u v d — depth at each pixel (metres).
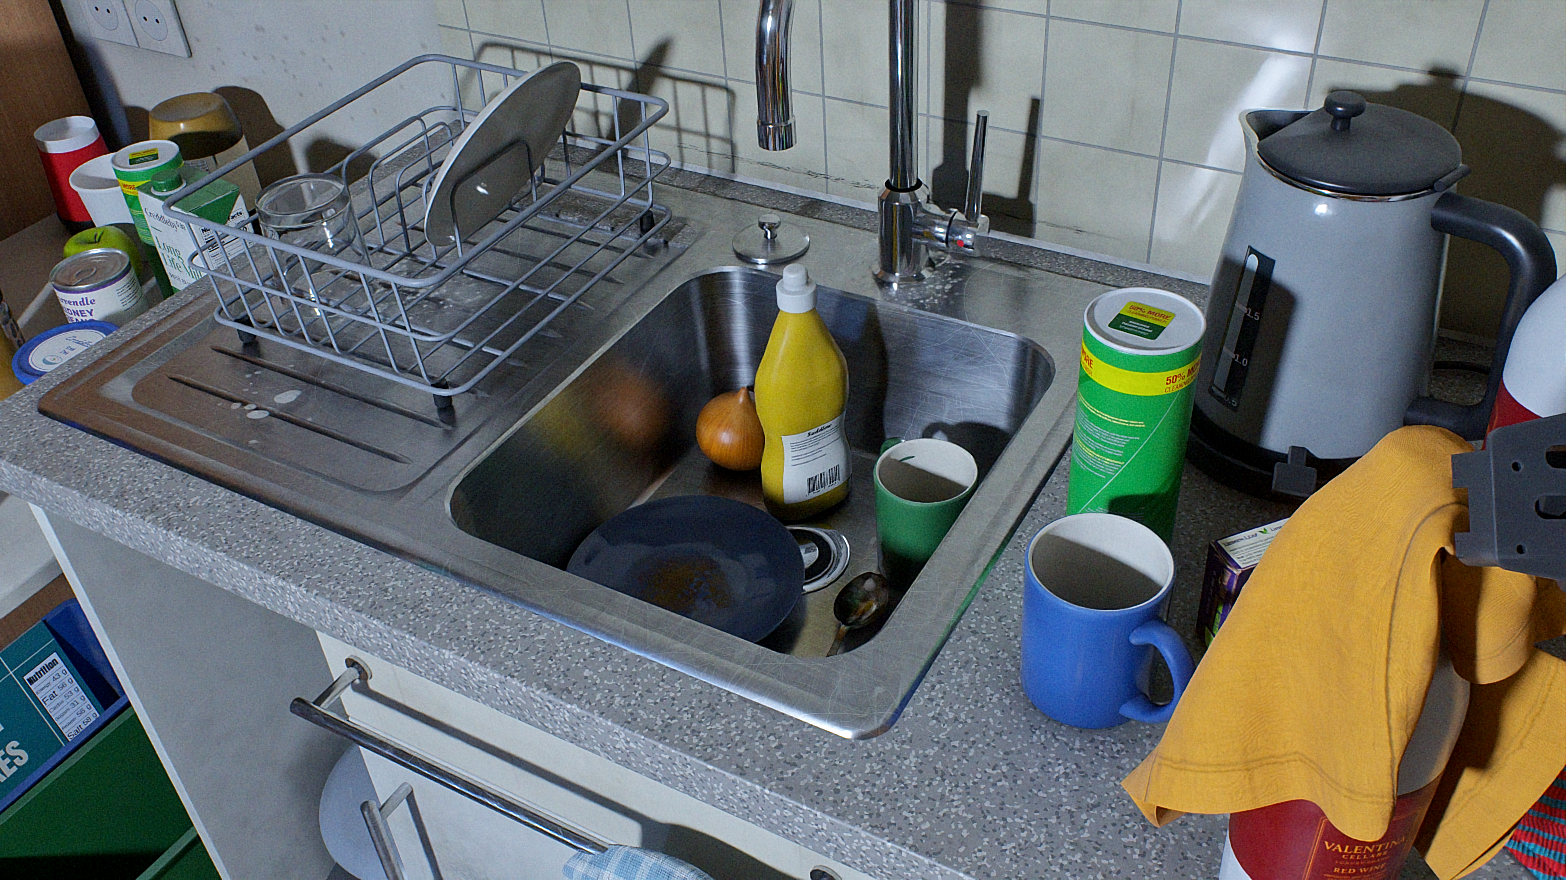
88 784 1.620
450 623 0.864
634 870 0.833
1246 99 1.023
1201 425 0.942
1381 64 0.962
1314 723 0.547
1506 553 0.408
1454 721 0.551
